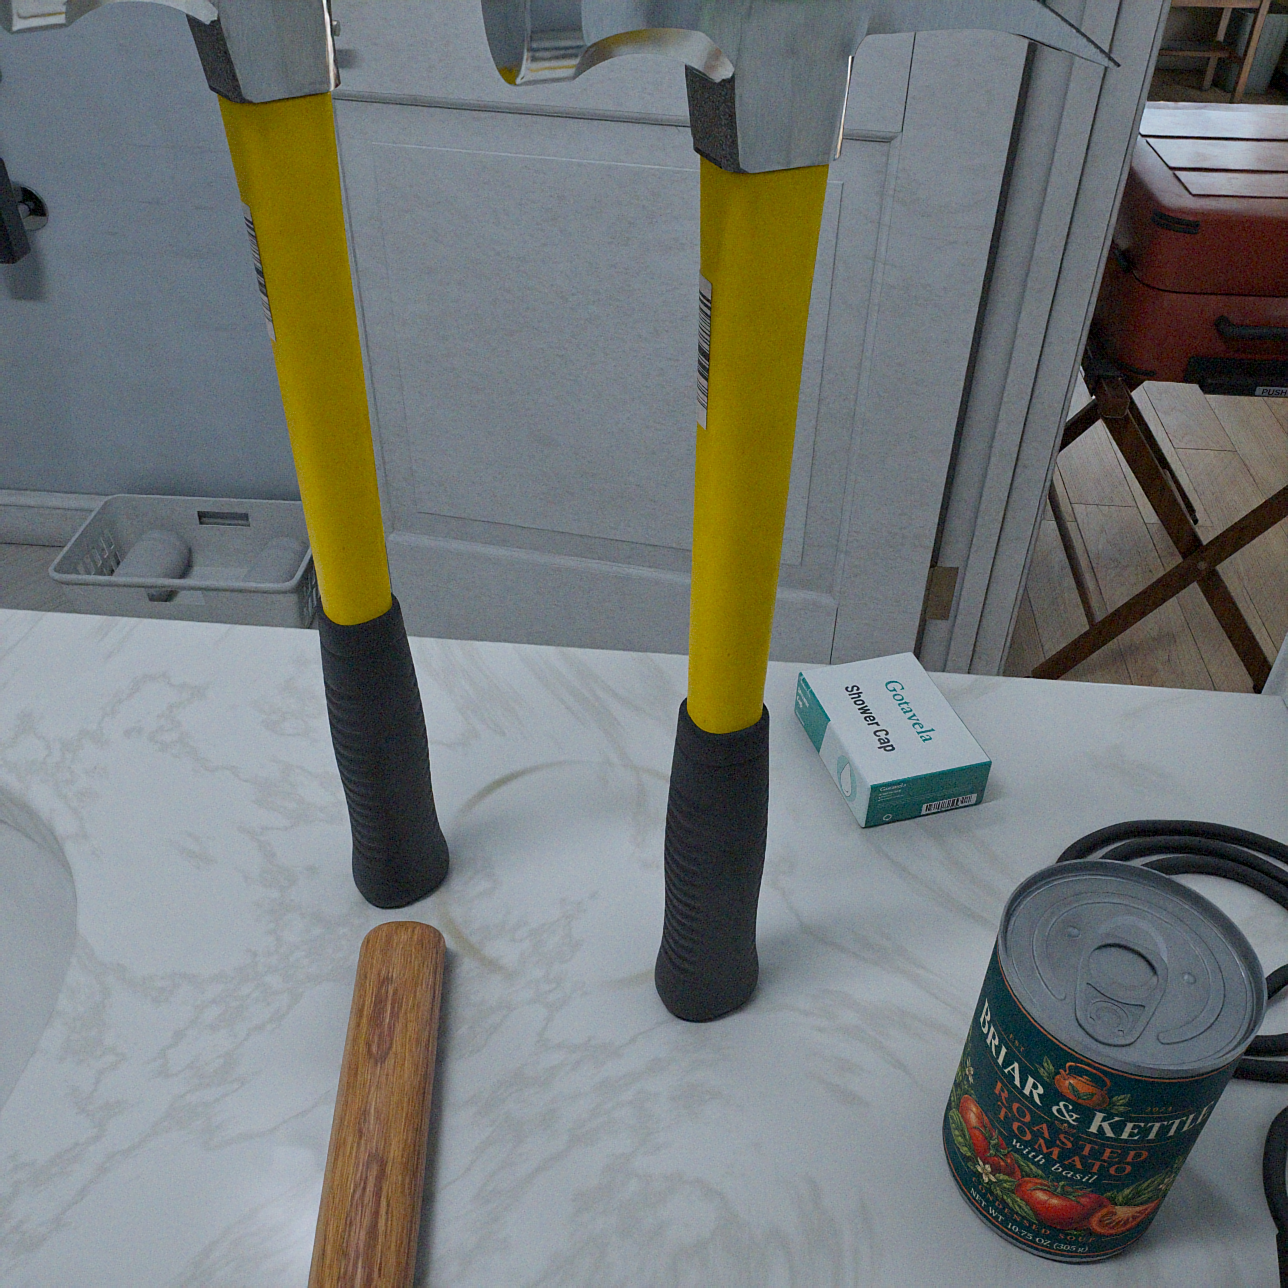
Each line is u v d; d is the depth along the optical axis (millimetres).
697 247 1416
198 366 1949
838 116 243
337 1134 364
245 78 277
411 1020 393
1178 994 313
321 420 335
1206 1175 377
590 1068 404
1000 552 1625
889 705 514
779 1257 356
